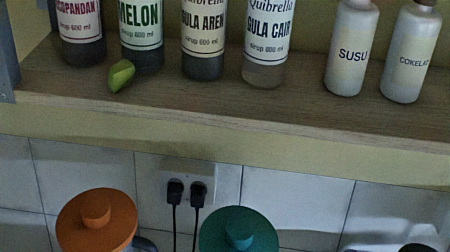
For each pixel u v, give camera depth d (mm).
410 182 845
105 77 618
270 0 549
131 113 573
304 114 572
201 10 566
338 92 611
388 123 568
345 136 552
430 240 913
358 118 573
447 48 704
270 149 845
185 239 998
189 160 881
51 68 629
